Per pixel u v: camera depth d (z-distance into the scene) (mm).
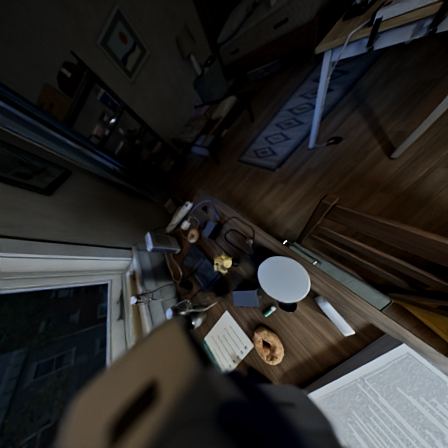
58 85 1494
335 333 279
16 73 1372
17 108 1239
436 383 183
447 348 525
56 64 1475
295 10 1290
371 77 1077
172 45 1891
